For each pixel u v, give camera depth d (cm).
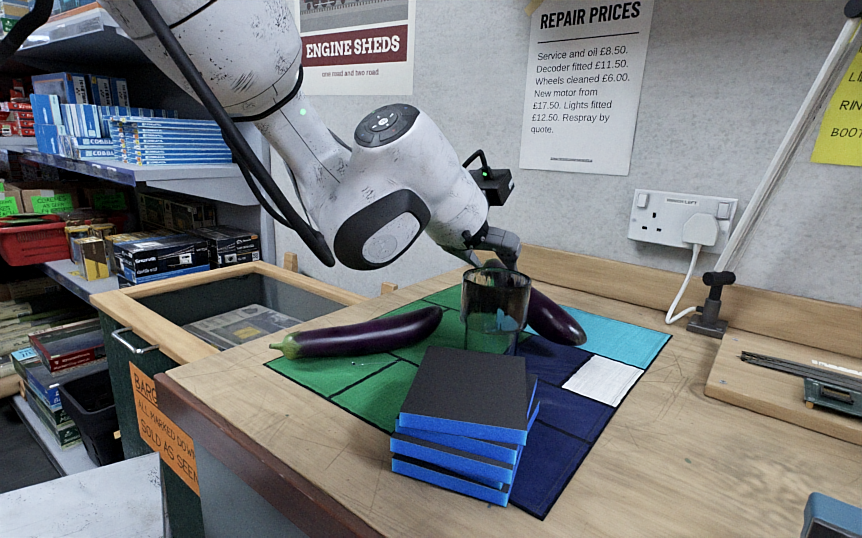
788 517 35.7
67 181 215.4
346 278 130.7
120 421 114.7
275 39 32.6
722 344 62.2
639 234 77.2
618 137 78.7
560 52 81.7
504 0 86.1
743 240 65.7
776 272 69.2
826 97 54.9
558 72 82.6
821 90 54.0
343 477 37.6
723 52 67.6
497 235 59.8
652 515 35.3
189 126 131.2
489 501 35.5
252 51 31.8
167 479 101.5
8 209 171.6
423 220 49.2
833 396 47.6
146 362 94.3
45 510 56.1
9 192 171.0
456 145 99.1
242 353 57.2
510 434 34.0
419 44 99.6
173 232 167.2
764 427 47.2
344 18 111.0
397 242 49.0
